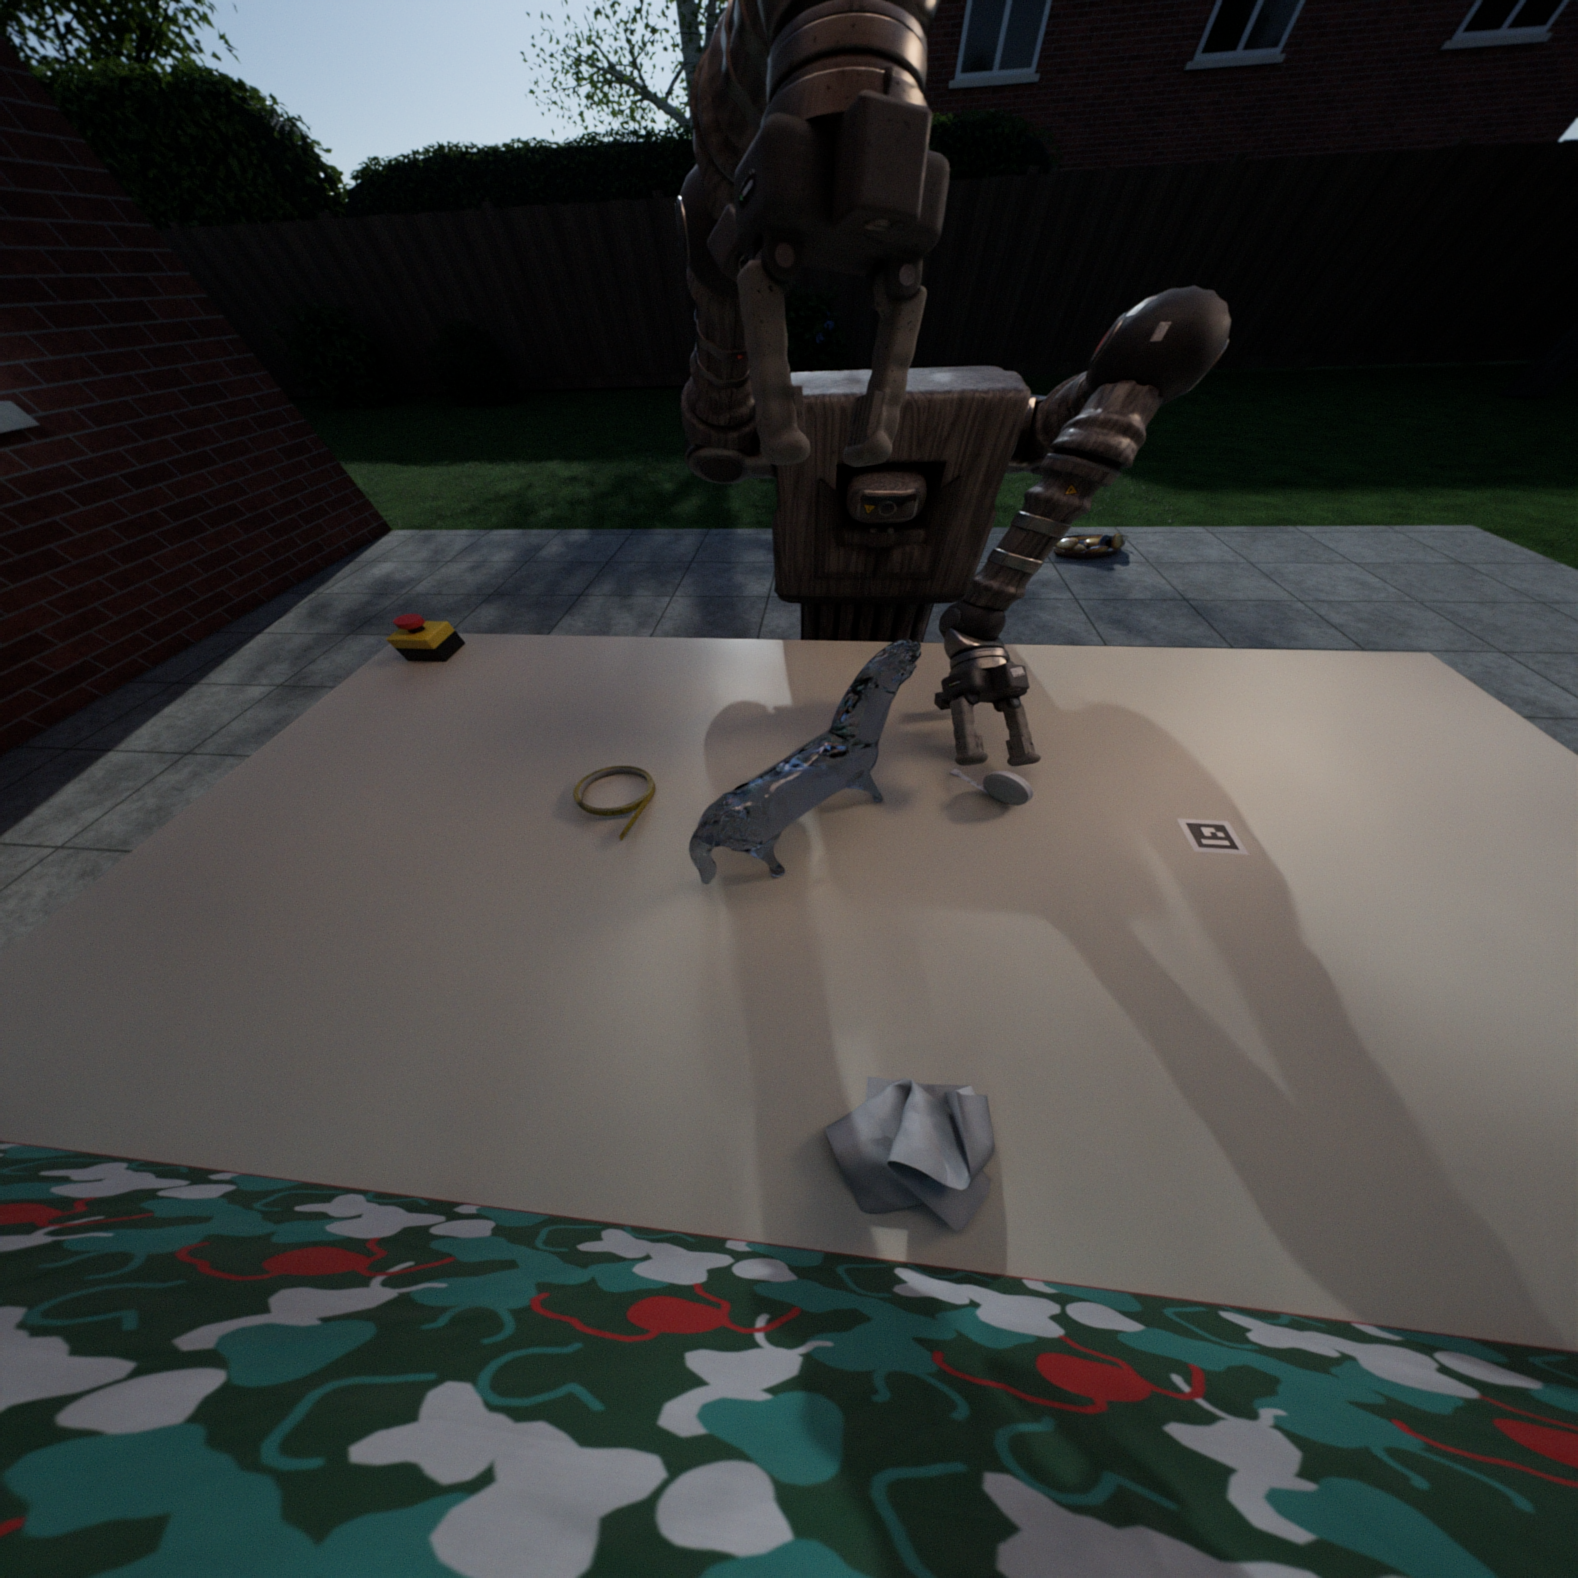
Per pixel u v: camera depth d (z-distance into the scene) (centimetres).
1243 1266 29.5
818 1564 12.0
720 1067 37.8
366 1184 33.6
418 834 54.9
